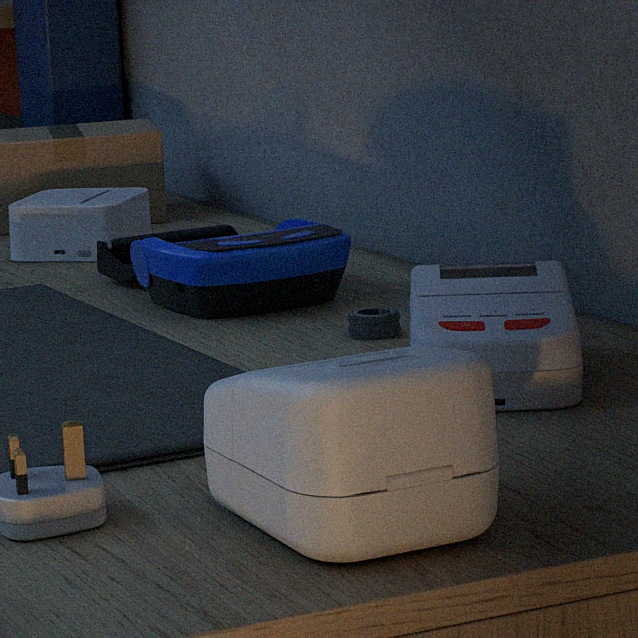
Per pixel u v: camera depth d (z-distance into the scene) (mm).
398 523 668
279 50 1377
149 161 1438
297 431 664
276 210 1420
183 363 973
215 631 625
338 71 1294
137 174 1440
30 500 723
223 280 1083
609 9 993
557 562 664
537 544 684
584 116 1028
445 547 688
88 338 1046
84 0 1641
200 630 625
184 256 1087
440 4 1154
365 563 677
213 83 1499
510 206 1111
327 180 1332
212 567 684
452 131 1162
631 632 677
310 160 1354
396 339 1015
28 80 1696
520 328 862
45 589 674
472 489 675
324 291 1112
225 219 1446
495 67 1106
